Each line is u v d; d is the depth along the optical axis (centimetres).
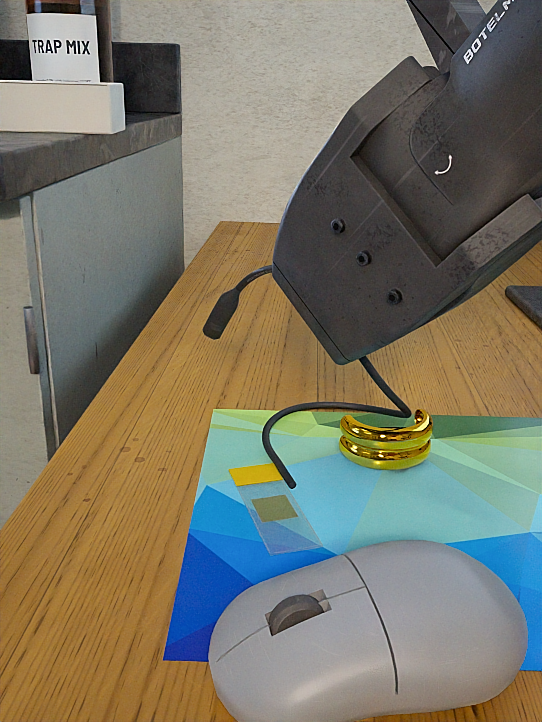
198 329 59.2
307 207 31.0
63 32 73.9
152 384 48.3
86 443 40.3
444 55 29.6
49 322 52.7
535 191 26.4
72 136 56.4
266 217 105.4
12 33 98.2
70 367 57.9
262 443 40.7
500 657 22.4
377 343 30.9
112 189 67.7
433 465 38.8
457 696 22.1
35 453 54.2
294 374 50.6
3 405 52.9
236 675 22.3
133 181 75.5
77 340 59.4
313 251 31.6
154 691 24.1
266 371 51.0
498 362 53.8
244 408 45.1
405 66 27.0
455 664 21.9
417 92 27.0
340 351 33.4
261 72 98.1
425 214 27.5
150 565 30.3
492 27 24.1
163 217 91.5
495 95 24.1
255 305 65.9
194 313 63.2
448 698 22.1
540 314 61.7
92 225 62.0
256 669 22.1
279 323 61.2
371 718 23.3
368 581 23.7
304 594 23.7
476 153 25.3
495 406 46.3
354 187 28.9
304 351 54.9
